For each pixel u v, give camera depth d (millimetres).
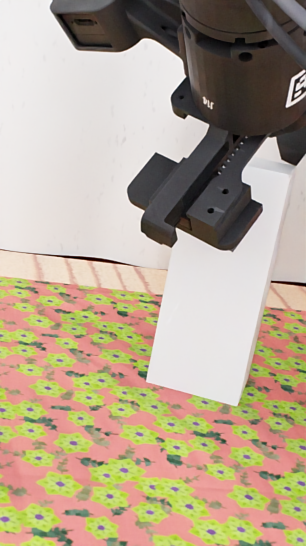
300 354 630
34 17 683
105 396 517
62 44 692
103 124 722
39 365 540
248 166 498
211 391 535
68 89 704
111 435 476
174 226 428
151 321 640
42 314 616
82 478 431
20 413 481
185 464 461
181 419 507
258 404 543
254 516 427
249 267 511
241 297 516
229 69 390
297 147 518
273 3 358
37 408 489
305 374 598
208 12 366
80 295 664
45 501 408
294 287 776
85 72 704
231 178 426
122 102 720
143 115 723
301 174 757
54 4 451
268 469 471
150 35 430
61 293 661
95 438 470
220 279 517
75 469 438
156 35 429
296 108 420
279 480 462
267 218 501
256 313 517
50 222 735
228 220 423
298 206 767
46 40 689
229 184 425
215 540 403
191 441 485
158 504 422
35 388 511
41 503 406
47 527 390
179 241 517
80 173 730
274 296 744
